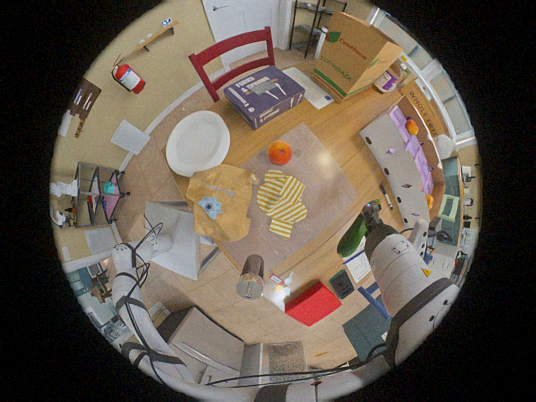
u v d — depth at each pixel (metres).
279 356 0.816
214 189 0.388
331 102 0.410
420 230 0.097
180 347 0.427
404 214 0.367
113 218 1.170
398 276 0.073
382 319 0.682
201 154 0.365
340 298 0.375
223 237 0.392
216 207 0.362
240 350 0.844
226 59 1.019
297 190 0.391
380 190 0.397
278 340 1.090
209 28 0.487
